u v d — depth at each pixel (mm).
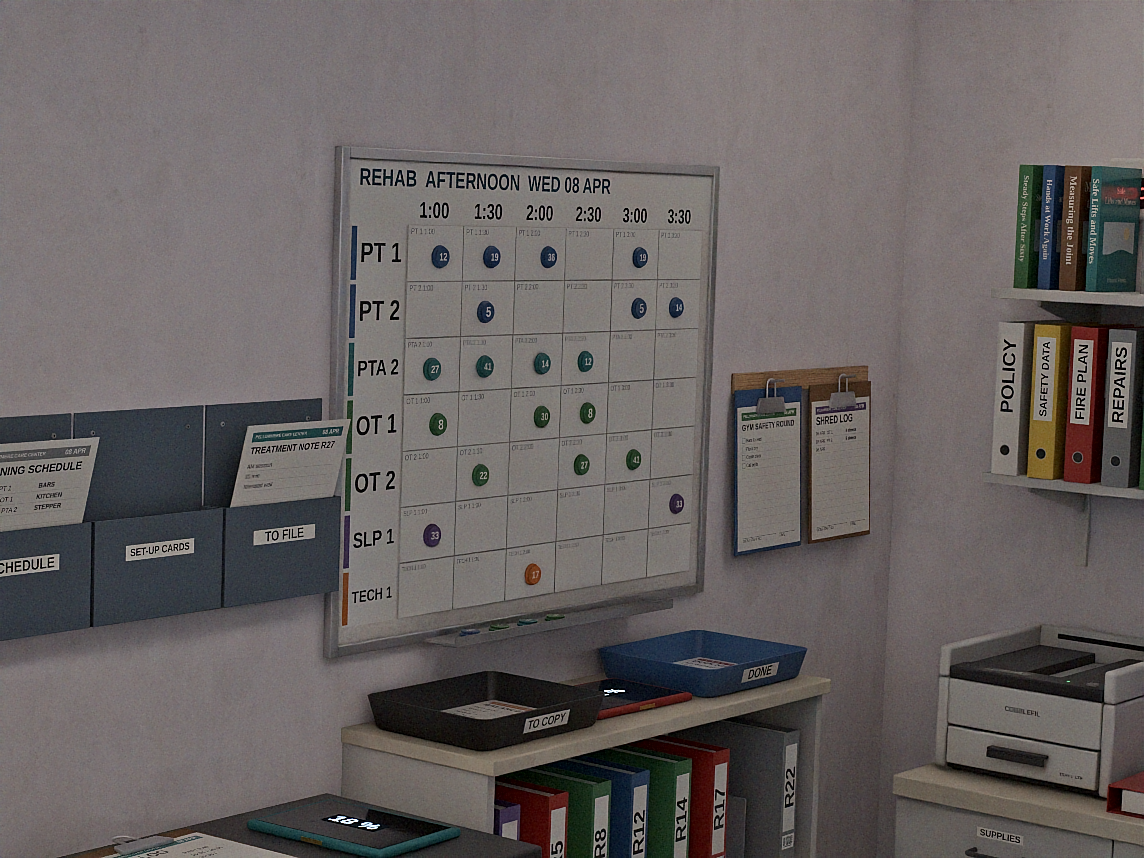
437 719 3825
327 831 3476
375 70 3864
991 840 4511
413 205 3944
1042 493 4772
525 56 4146
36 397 3393
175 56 3537
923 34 5105
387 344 3925
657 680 4311
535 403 4226
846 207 4970
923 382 5149
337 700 3920
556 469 4286
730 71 4615
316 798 3721
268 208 3708
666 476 4543
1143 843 4303
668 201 4480
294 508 3736
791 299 4842
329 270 3822
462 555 4109
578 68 4260
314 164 3776
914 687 5202
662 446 4526
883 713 5254
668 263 4492
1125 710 4477
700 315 4589
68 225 3411
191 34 3558
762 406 4751
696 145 4550
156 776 3628
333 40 3785
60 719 3476
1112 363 4577
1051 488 4674
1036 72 4946
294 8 3715
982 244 5044
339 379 3836
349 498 3886
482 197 4075
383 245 3898
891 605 5227
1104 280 4667
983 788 4534
